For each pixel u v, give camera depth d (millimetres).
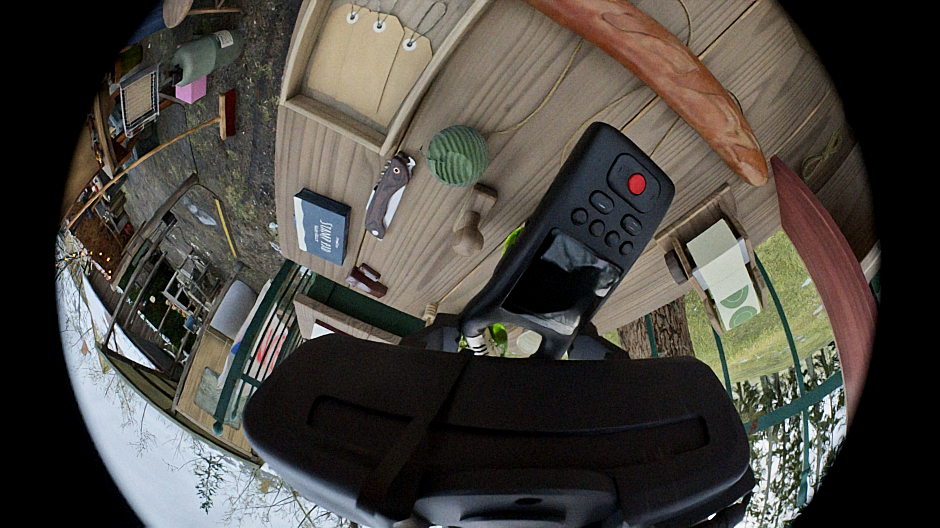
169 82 289
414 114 203
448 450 63
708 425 52
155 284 3072
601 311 391
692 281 196
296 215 284
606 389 80
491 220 281
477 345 143
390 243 335
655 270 295
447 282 386
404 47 142
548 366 95
